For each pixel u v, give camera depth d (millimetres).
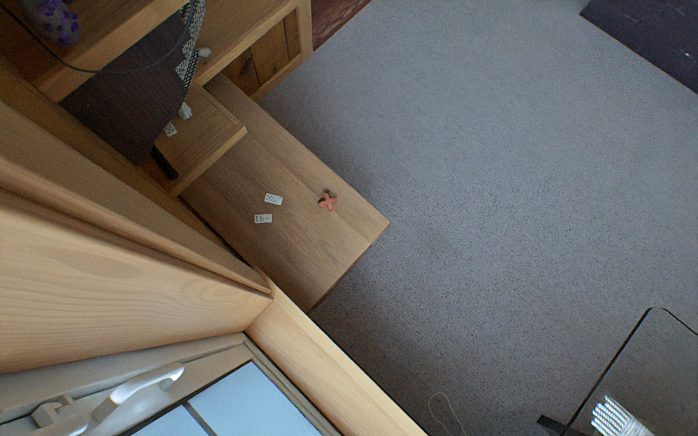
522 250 1625
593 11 1877
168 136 971
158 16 566
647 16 1734
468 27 1932
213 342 602
